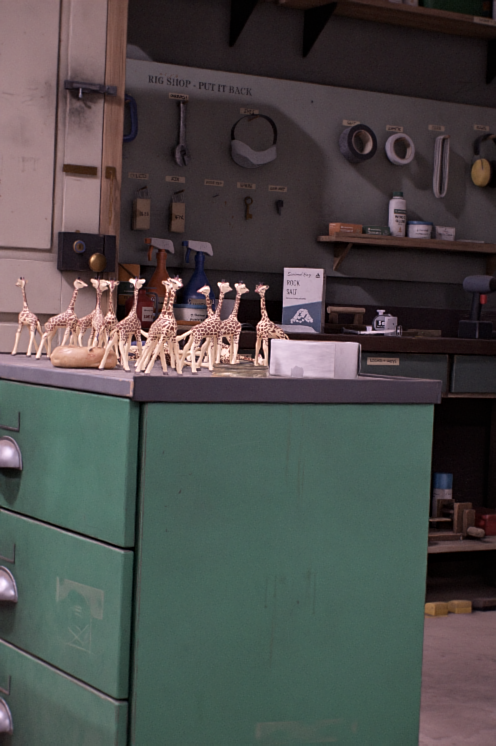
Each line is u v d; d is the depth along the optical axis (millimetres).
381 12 5022
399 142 5243
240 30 4845
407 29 5259
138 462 1779
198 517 1811
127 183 4718
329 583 1913
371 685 1955
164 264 4615
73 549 1885
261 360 2256
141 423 1774
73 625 1881
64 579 1906
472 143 5407
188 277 4866
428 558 5415
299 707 1899
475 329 5149
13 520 2049
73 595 1883
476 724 3561
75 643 1875
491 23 5165
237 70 4921
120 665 1776
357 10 5006
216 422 1817
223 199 4897
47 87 4052
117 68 4151
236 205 4923
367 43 5176
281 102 4991
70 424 1899
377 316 4864
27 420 2014
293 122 5018
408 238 5147
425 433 1979
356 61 5157
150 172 4757
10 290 4020
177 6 4797
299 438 1879
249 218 4950
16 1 3994
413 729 1993
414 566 1981
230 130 4897
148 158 4751
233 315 2052
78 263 4085
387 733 1972
